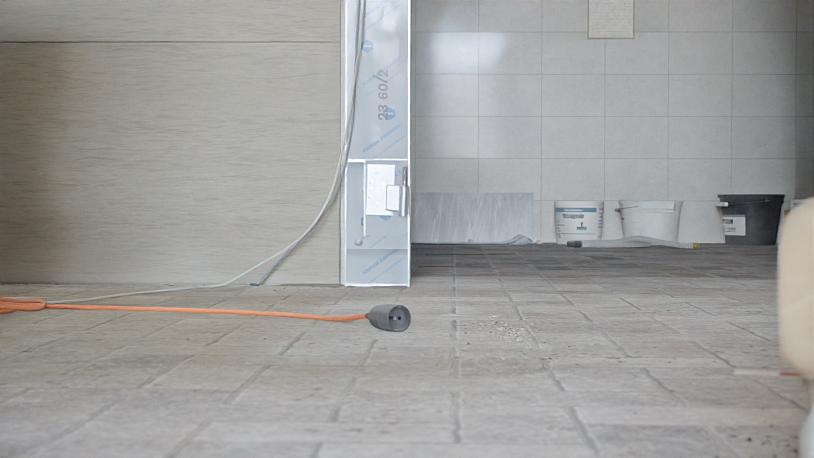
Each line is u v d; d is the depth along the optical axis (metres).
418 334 2.419
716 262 5.074
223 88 3.717
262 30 3.711
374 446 1.340
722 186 7.167
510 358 2.066
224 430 1.428
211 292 3.445
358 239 3.677
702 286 3.725
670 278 4.082
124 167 3.729
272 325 2.578
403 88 3.671
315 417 1.513
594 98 7.175
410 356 2.088
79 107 3.729
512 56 7.182
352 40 3.672
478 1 7.183
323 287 3.638
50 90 3.730
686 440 1.377
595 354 2.121
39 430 1.425
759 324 2.625
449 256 5.513
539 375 1.872
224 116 3.719
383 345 2.240
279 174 3.718
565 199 7.191
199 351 2.147
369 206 3.674
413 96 7.200
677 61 7.160
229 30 3.713
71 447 1.330
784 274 0.831
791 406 1.602
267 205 3.721
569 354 2.120
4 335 2.383
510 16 7.178
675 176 7.172
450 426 1.457
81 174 3.732
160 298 3.241
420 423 1.475
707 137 7.164
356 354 2.113
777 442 1.364
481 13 7.182
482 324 2.610
